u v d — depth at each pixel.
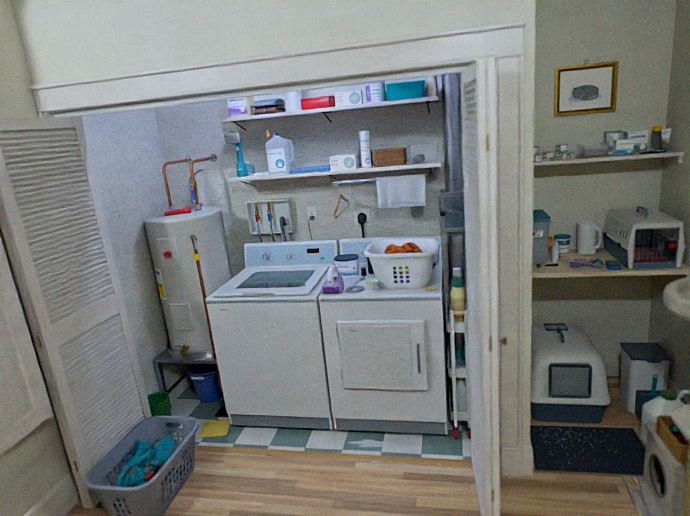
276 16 2.089
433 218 3.228
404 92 2.818
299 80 2.124
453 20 1.958
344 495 2.453
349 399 2.840
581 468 2.472
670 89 2.731
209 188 3.489
